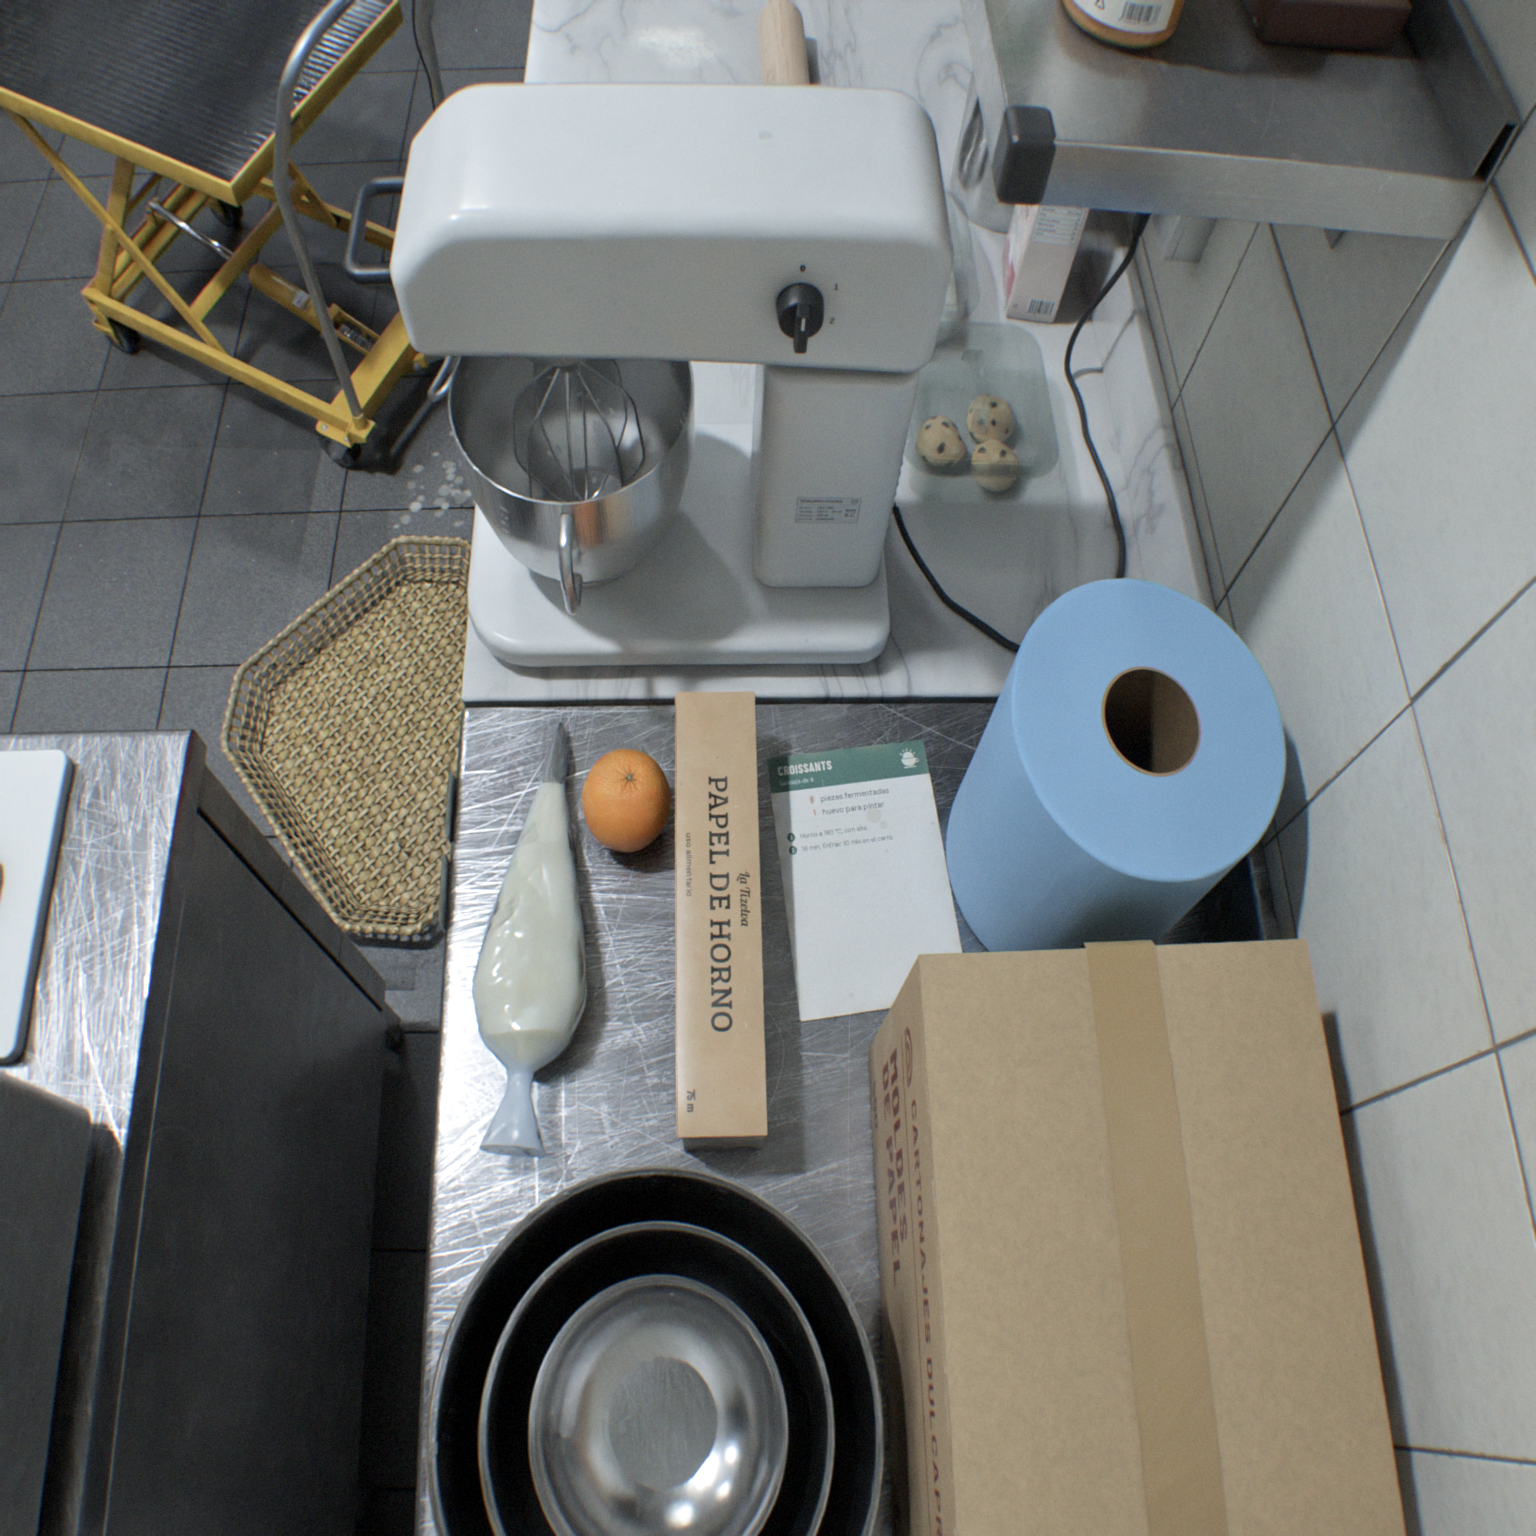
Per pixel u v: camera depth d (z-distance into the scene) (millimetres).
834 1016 925
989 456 1104
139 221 2409
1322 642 798
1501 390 593
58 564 2062
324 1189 1327
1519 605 585
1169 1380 610
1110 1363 613
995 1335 617
